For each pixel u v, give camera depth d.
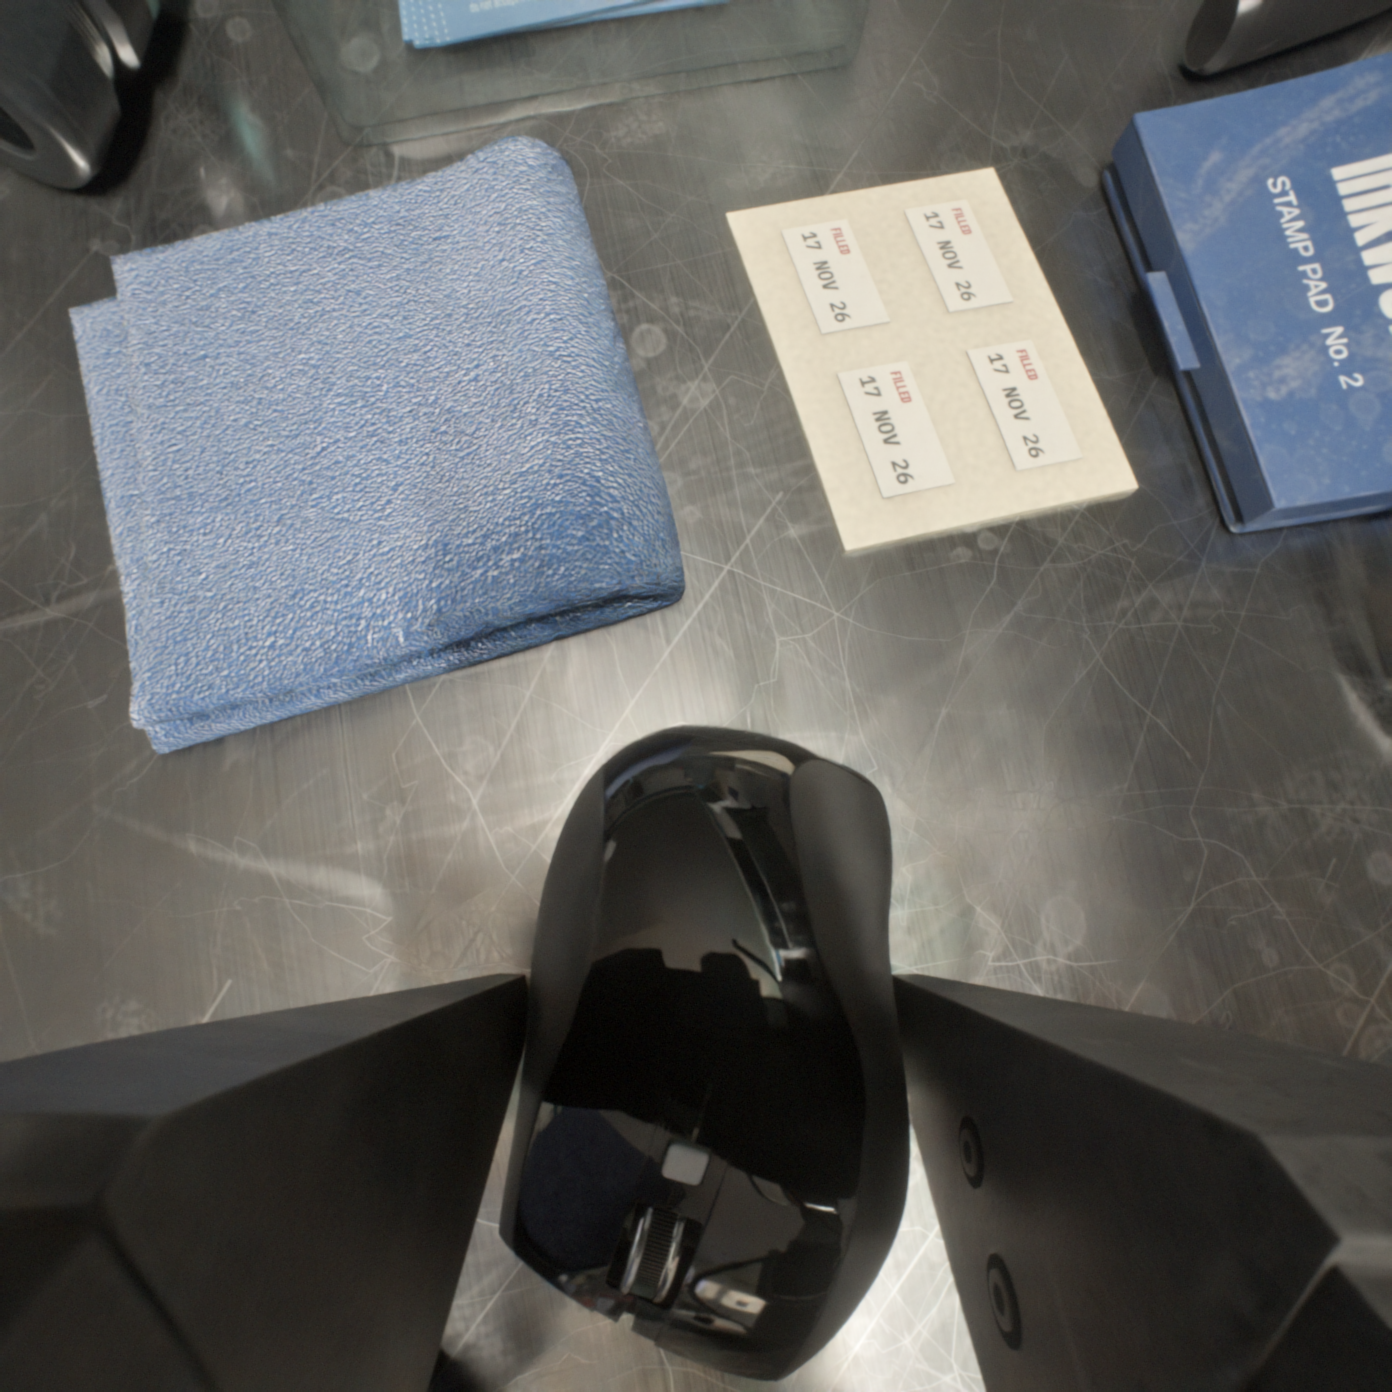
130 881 0.145
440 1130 0.083
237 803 0.148
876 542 0.155
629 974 0.106
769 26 0.187
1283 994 0.138
